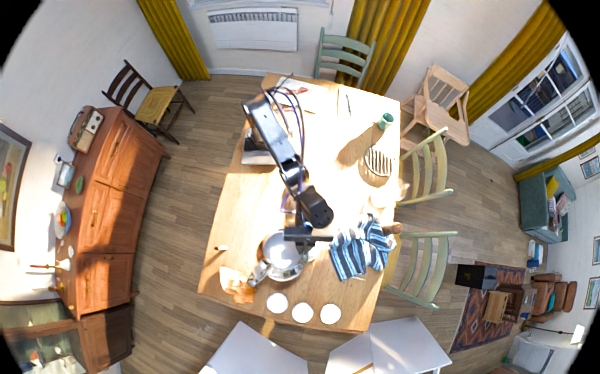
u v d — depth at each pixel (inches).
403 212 65.42
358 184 36.80
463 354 51.52
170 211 65.59
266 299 32.74
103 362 30.63
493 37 22.33
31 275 15.73
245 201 36.19
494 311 50.16
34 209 19.85
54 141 24.61
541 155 45.10
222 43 56.42
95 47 25.51
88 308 30.14
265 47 57.46
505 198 66.41
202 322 57.79
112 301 41.47
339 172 37.25
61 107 23.38
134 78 47.49
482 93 38.65
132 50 41.57
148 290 59.41
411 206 65.84
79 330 25.06
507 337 49.45
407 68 53.22
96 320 33.96
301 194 19.15
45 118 18.48
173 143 71.10
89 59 25.89
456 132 39.80
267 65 70.50
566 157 24.35
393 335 45.16
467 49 33.05
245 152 37.41
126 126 41.06
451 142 71.60
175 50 55.89
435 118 40.39
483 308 55.78
